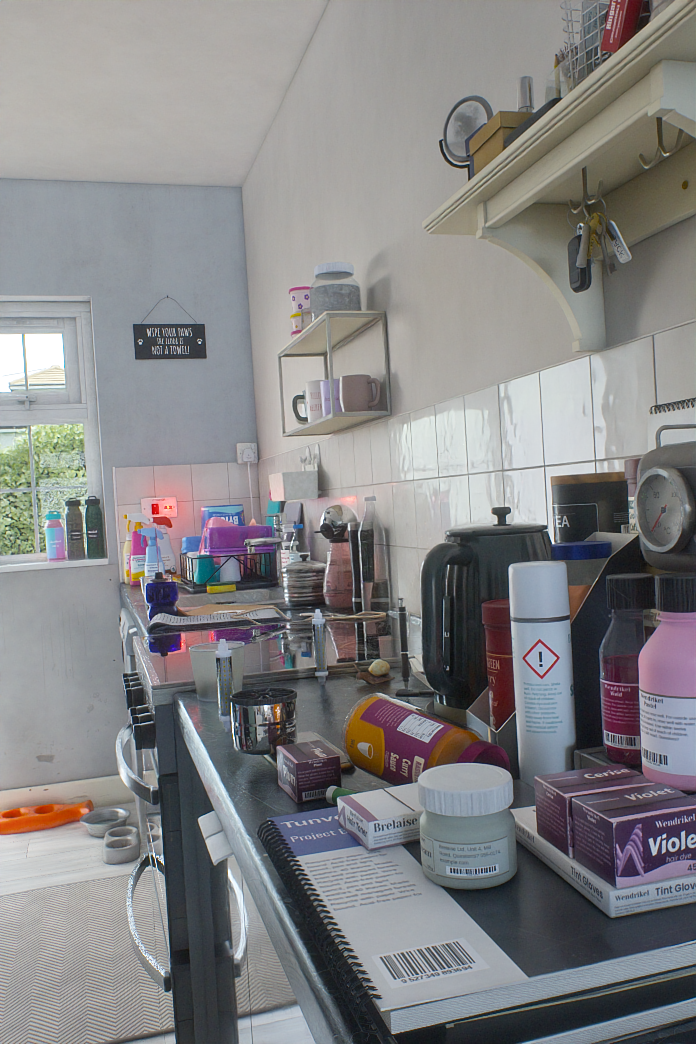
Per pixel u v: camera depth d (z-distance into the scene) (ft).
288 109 9.925
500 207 3.955
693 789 2.108
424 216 6.346
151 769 5.313
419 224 6.446
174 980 4.734
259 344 12.346
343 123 8.025
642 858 1.738
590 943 1.634
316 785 2.882
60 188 12.185
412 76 6.392
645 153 3.617
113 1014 7.151
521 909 1.783
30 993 7.544
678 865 1.761
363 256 7.723
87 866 10.253
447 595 3.458
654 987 1.632
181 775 4.726
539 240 4.170
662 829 1.751
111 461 12.392
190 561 10.962
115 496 12.380
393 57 6.729
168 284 12.587
